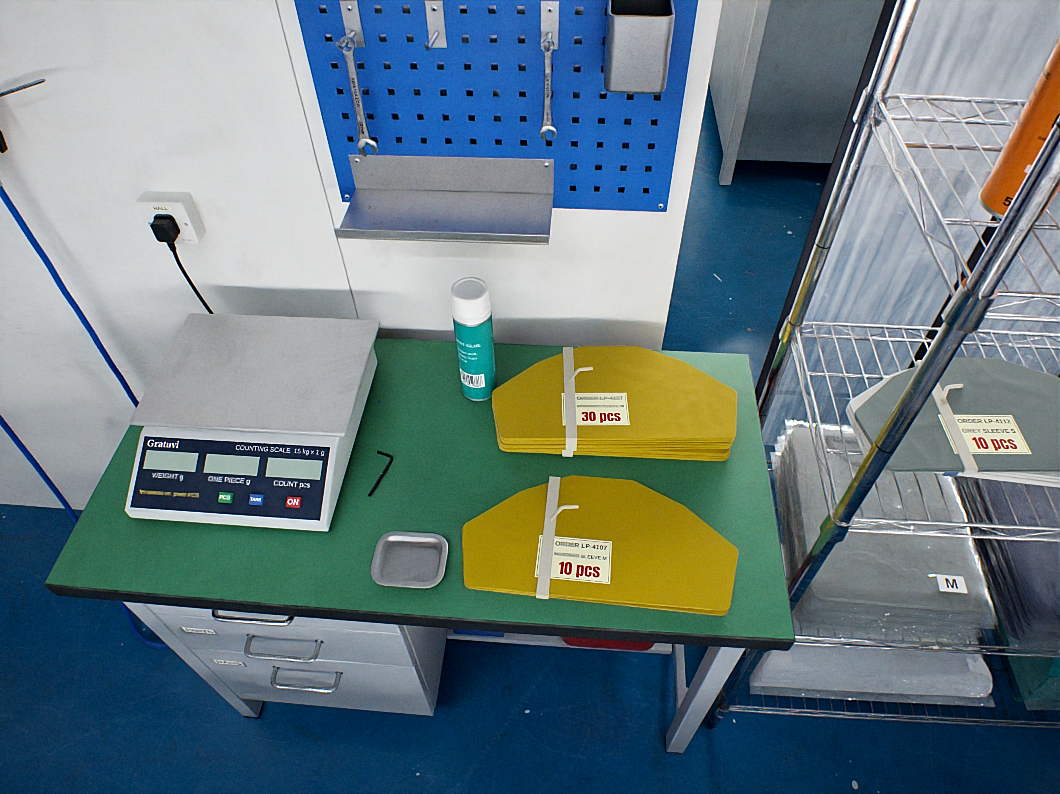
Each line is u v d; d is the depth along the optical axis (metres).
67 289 1.319
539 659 1.789
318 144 1.108
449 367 1.329
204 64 1.021
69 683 1.761
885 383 1.055
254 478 1.101
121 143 1.132
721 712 1.548
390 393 1.289
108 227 1.267
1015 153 0.671
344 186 1.140
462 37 0.965
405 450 1.205
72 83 1.056
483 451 1.201
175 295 1.385
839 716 1.558
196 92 1.055
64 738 1.673
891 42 0.829
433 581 1.026
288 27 0.971
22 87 1.015
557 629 1.008
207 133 1.107
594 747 1.650
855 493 0.884
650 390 1.210
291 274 1.320
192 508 1.093
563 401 1.197
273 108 1.067
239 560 1.075
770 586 1.032
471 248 1.242
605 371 1.241
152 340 1.492
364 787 1.601
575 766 1.624
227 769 1.628
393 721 1.696
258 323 1.265
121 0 0.957
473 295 1.106
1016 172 0.677
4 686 1.756
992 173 0.708
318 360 1.202
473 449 1.204
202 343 1.235
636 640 1.016
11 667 1.788
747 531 1.092
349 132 1.066
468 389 1.256
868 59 1.220
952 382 1.054
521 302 1.328
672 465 1.175
